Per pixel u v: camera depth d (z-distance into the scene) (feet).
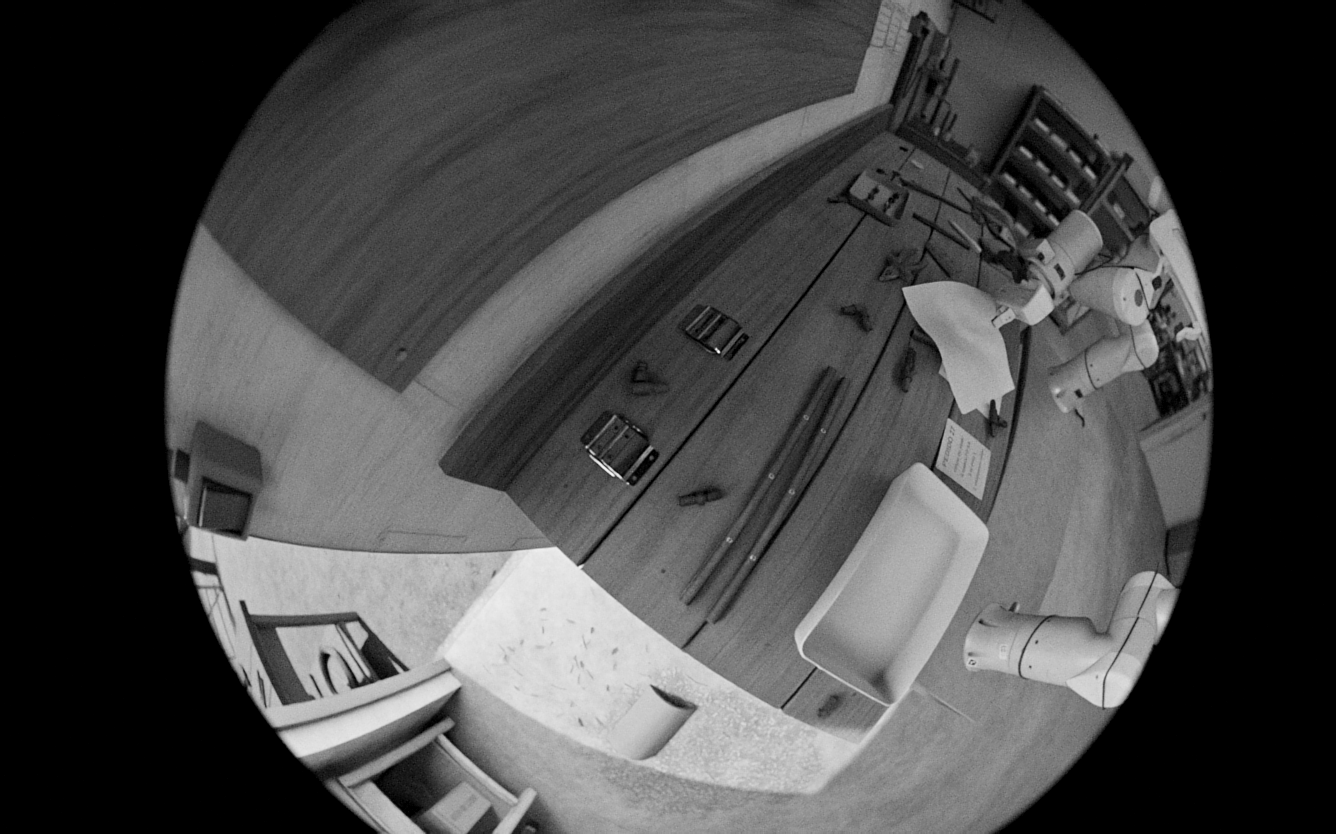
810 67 1.139
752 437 1.514
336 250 0.357
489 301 0.908
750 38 0.754
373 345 0.564
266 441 0.357
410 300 0.603
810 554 1.323
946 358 1.645
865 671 1.091
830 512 1.389
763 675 1.123
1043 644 0.735
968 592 1.449
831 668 1.018
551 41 0.399
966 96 3.927
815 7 0.730
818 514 1.387
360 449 0.701
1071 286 1.080
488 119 0.462
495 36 0.301
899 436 1.519
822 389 1.551
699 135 1.047
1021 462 1.756
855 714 1.008
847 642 1.156
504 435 1.168
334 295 0.404
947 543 1.300
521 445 1.312
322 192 0.255
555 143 0.653
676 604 1.247
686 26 0.574
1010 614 1.170
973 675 1.203
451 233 0.597
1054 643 0.664
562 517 1.369
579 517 1.372
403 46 0.176
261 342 0.284
